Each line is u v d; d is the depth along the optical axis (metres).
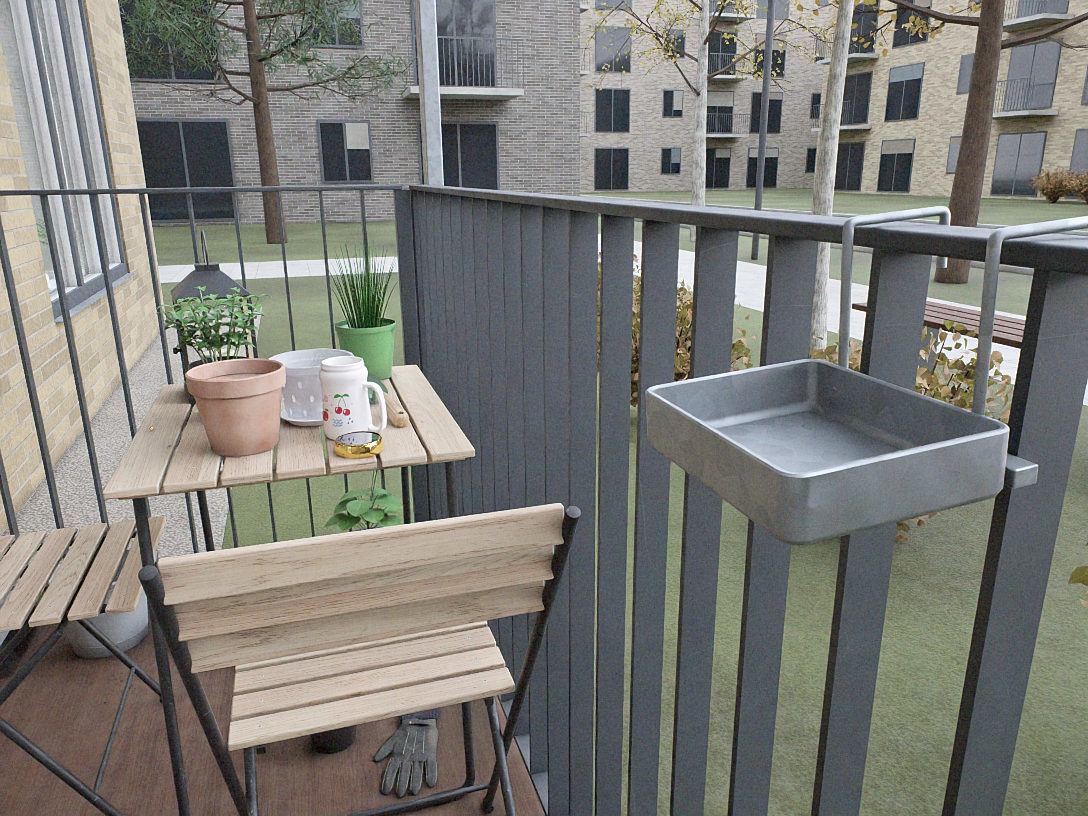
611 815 1.080
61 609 1.286
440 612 0.880
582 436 1.026
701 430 0.391
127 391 2.025
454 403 1.865
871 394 0.440
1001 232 0.349
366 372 1.319
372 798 1.479
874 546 0.509
